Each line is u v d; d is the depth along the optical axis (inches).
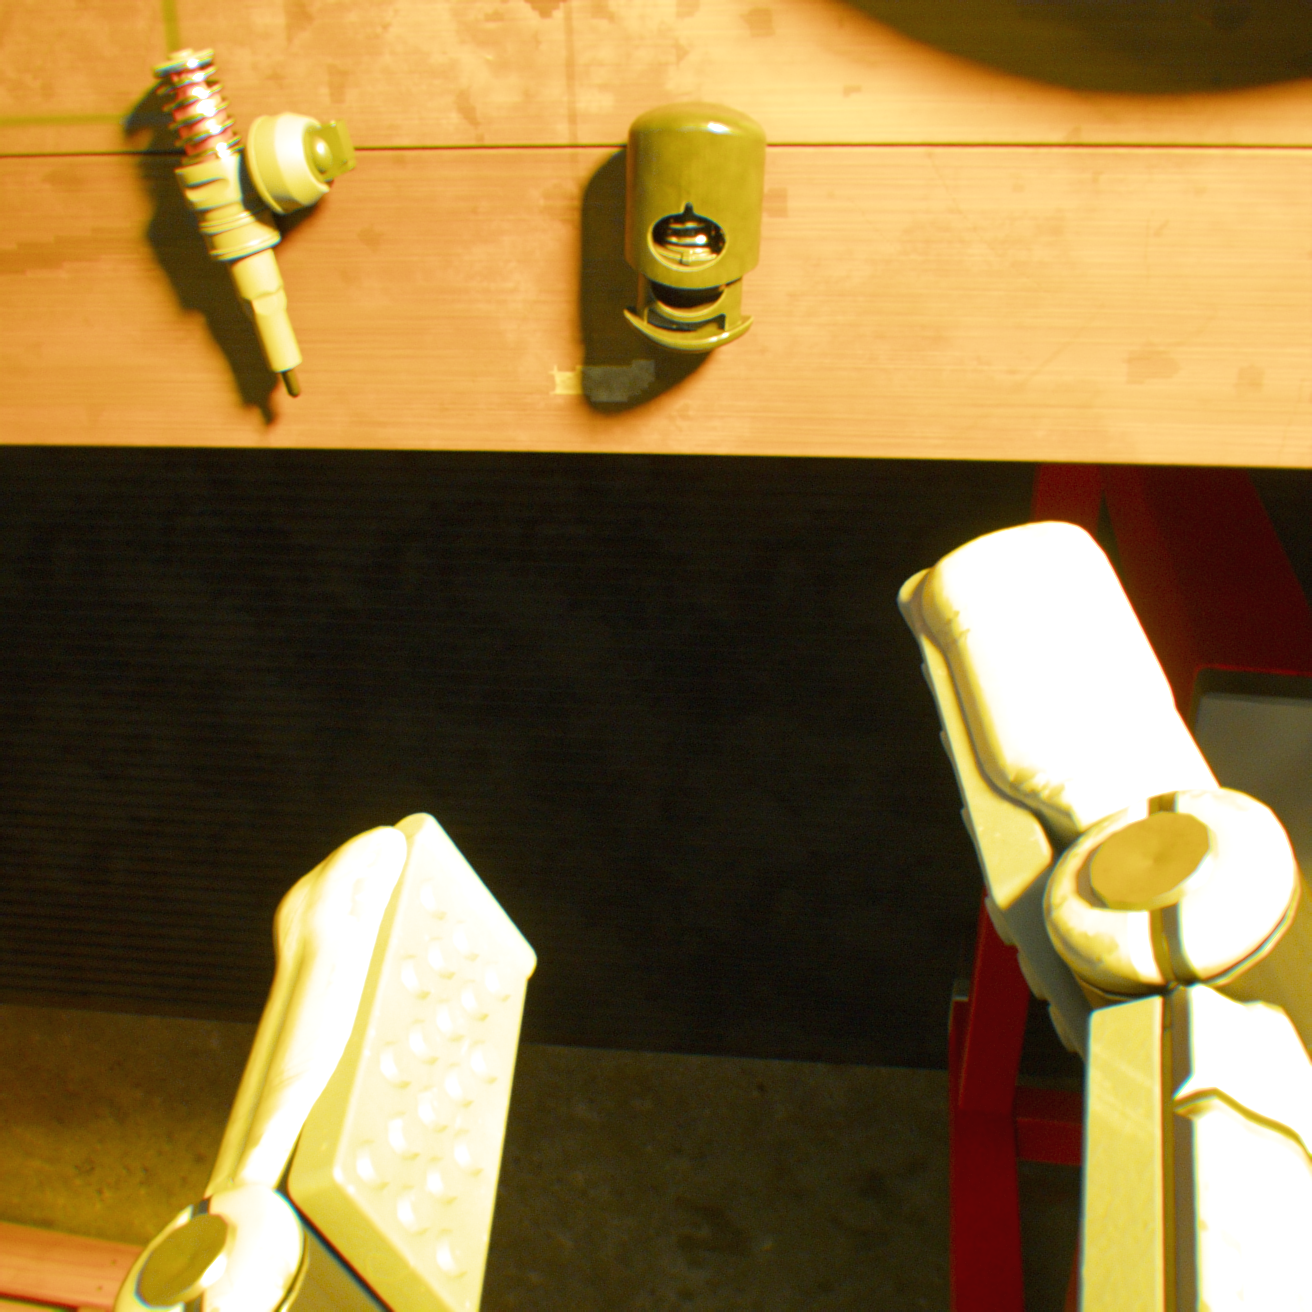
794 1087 55.32
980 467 46.07
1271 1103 2.96
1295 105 9.14
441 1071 4.61
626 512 48.02
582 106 9.68
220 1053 58.14
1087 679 4.00
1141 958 3.18
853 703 49.47
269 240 9.95
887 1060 54.36
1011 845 3.67
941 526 46.96
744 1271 58.80
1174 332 9.73
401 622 50.39
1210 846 3.26
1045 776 3.73
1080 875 3.42
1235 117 9.21
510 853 53.12
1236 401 9.83
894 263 9.80
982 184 9.55
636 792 51.58
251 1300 3.75
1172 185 9.40
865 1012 53.63
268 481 49.23
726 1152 56.79
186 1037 58.07
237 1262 3.82
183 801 54.03
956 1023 47.70
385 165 9.97
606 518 48.24
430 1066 4.57
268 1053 4.54
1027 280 9.73
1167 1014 3.08
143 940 56.50
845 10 9.28
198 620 51.39
